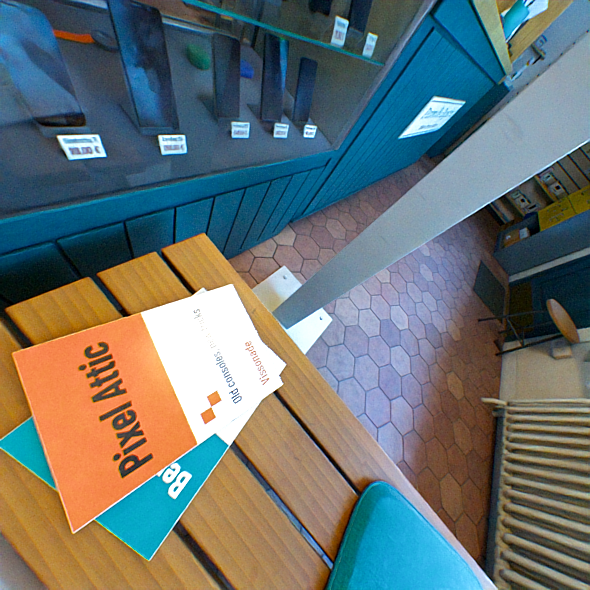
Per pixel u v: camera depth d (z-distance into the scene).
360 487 0.402
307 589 0.312
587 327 1.560
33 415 0.250
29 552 0.222
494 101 2.553
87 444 0.261
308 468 0.373
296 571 0.314
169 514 0.273
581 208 2.154
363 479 0.410
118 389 0.292
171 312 0.358
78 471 0.250
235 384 0.361
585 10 2.326
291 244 1.192
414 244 0.457
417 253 1.828
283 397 0.401
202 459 0.309
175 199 0.464
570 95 0.261
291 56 0.744
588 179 2.842
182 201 0.483
